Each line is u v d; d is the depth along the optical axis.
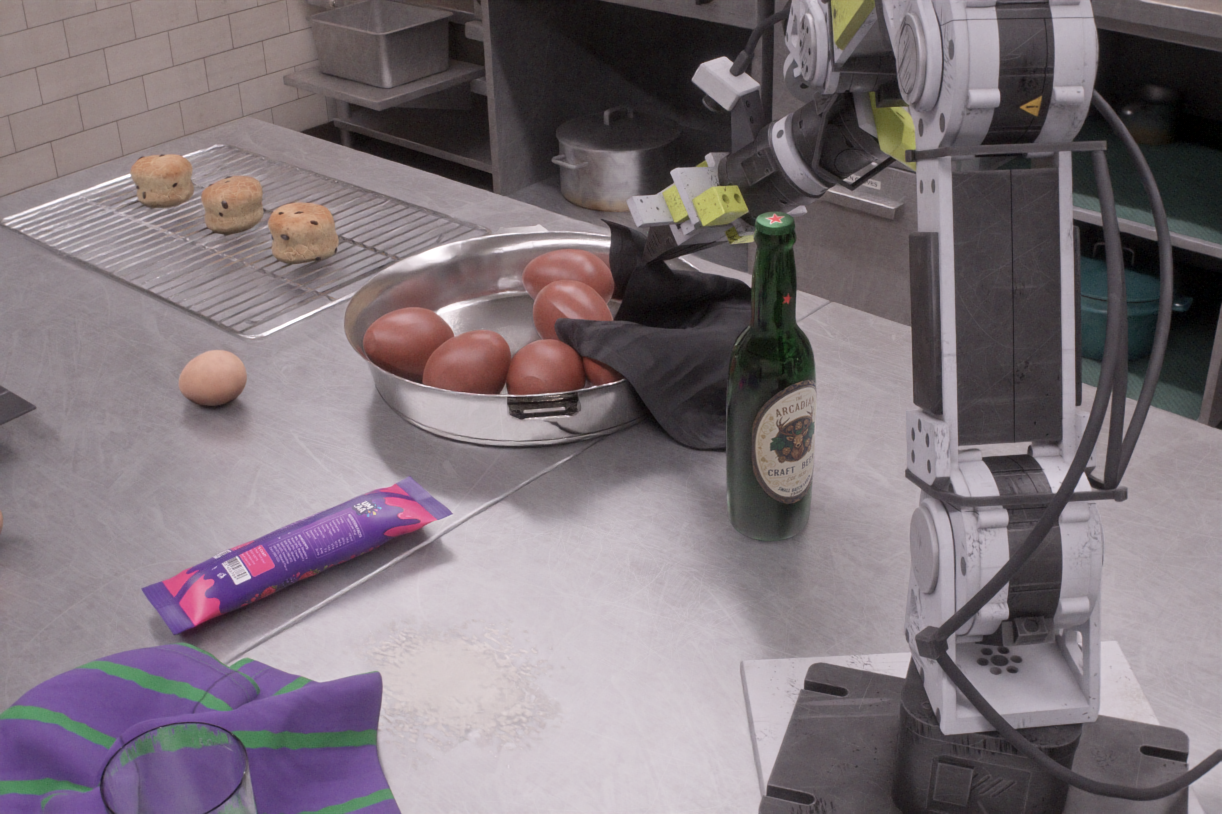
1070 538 0.629
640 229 3.272
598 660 0.847
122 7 3.656
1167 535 0.935
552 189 3.511
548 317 1.146
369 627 0.880
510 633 0.871
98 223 1.487
